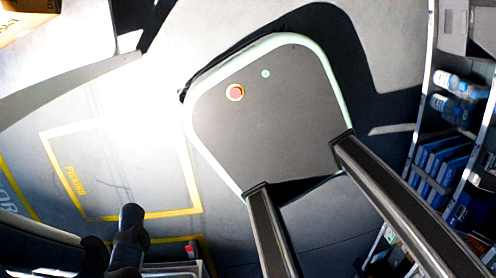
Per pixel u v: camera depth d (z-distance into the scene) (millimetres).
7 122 173
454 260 256
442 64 752
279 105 642
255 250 1358
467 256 242
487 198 565
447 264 261
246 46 647
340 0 731
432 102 807
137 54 686
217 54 798
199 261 1082
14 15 294
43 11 380
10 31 361
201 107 618
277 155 720
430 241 316
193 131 649
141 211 143
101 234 1164
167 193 1064
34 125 805
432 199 852
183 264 1064
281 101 637
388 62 873
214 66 666
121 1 651
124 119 865
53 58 513
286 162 737
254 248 1346
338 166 767
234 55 626
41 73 524
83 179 973
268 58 575
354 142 662
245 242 1305
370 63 870
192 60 797
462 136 946
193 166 1009
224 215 1173
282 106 644
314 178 786
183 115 628
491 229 692
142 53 755
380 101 965
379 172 524
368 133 1043
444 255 277
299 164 748
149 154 955
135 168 979
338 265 1654
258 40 622
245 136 675
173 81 824
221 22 743
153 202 1081
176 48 768
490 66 662
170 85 830
